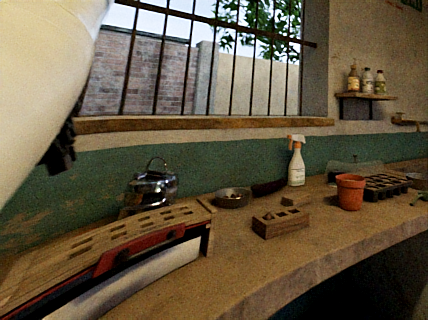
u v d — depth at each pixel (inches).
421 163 74.26
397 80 80.37
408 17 88.80
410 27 88.84
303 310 51.56
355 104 67.40
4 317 19.81
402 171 68.25
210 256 25.30
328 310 52.35
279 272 23.02
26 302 20.20
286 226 29.72
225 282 22.11
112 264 21.12
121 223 24.87
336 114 62.82
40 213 33.43
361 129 67.65
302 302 51.56
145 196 30.62
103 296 21.78
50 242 33.00
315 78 66.23
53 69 5.55
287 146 53.28
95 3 9.72
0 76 4.64
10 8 6.09
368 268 55.77
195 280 22.63
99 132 35.60
